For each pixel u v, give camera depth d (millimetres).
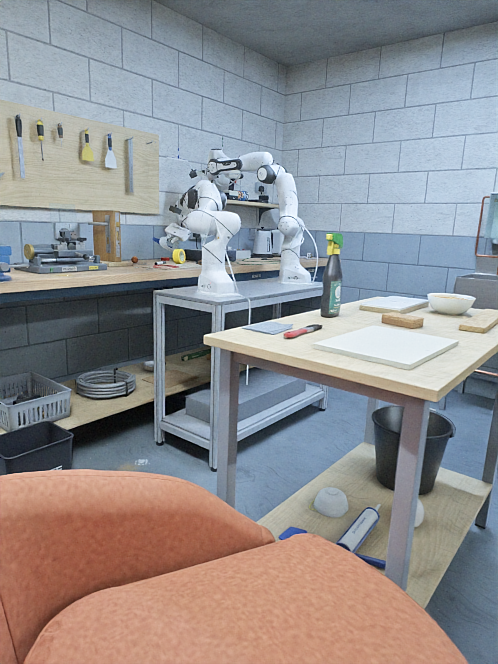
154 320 2311
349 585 897
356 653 746
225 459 1284
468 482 1814
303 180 4013
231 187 3465
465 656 1293
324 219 3944
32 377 2470
